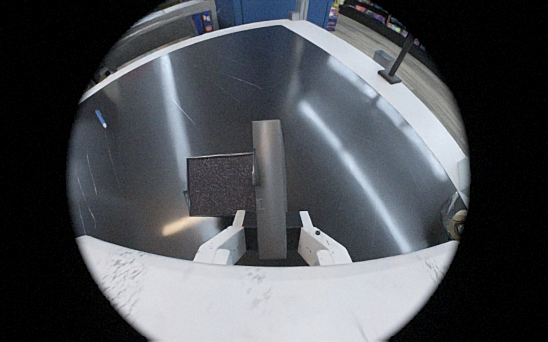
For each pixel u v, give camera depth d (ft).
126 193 0.747
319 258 0.195
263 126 0.231
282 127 0.923
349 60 1.333
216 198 0.538
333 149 0.865
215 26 2.118
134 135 0.916
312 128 0.924
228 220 0.706
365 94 1.088
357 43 7.144
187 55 1.348
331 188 0.771
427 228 0.669
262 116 0.958
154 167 0.814
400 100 1.109
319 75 1.163
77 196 0.724
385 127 0.951
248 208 0.539
